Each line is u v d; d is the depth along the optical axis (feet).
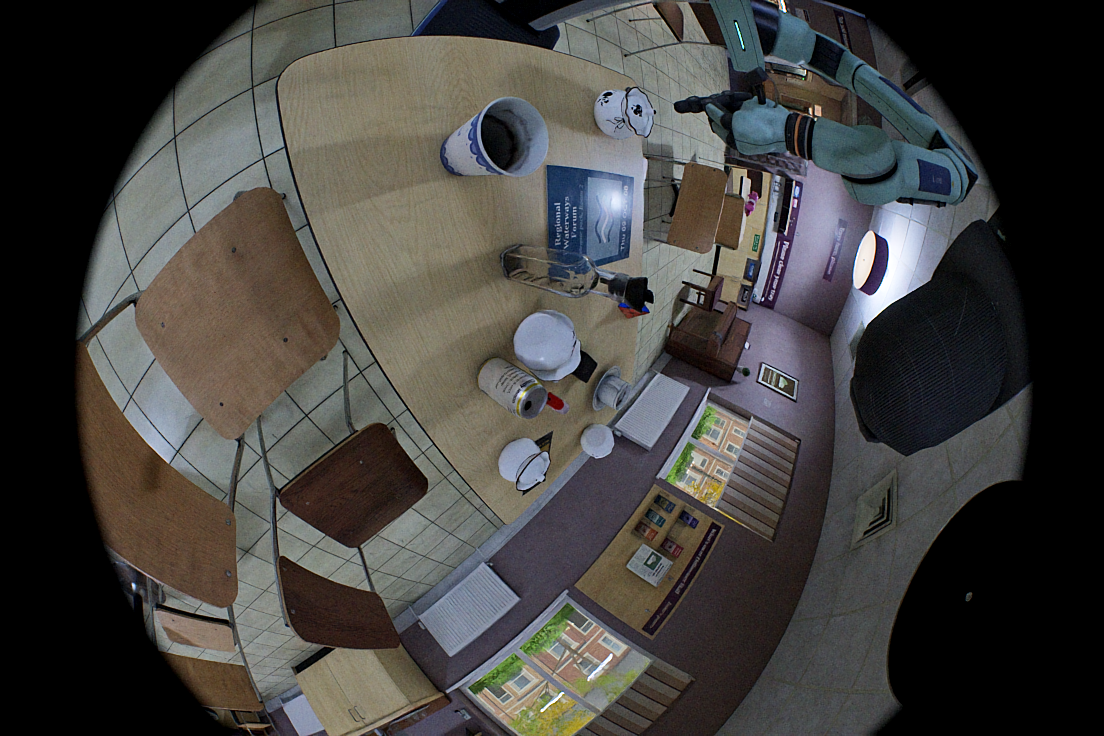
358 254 0.754
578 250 1.623
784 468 7.776
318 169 0.484
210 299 0.666
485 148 0.857
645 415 10.202
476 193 0.981
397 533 4.557
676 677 3.873
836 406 8.695
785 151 0.560
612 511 7.988
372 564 4.234
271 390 1.212
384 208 0.742
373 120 0.514
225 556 0.456
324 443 2.872
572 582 6.508
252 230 0.752
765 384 10.584
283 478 2.415
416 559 5.326
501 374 1.345
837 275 10.036
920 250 2.453
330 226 0.625
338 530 1.975
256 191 0.652
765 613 4.418
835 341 11.136
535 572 6.827
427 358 1.184
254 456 1.999
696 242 3.180
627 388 2.743
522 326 1.433
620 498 8.269
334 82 0.311
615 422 10.417
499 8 0.969
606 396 2.606
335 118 0.412
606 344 2.470
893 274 4.596
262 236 0.827
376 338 0.952
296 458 2.550
